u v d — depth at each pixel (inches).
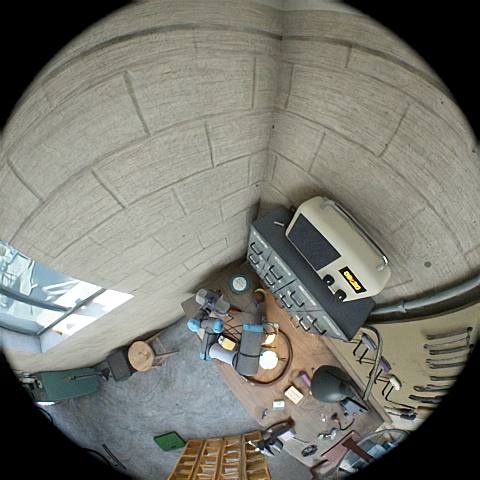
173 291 31.52
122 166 8.45
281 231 17.28
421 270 6.78
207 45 4.90
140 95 5.73
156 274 21.95
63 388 18.26
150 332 49.60
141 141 8.07
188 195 14.58
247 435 32.69
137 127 7.19
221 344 27.28
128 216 11.78
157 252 18.22
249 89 9.02
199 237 21.75
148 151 8.93
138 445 22.21
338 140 8.85
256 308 32.43
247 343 16.16
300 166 13.62
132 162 8.75
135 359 37.25
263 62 7.30
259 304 32.90
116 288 17.76
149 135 8.11
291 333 29.25
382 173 7.30
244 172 16.85
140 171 9.66
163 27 2.70
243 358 15.31
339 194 11.48
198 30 3.72
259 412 20.14
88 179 7.26
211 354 18.60
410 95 2.67
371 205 9.25
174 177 12.01
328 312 12.35
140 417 33.43
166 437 28.85
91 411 26.52
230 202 19.82
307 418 18.19
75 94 3.06
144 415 34.54
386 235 9.03
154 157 9.57
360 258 8.88
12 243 3.95
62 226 7.61
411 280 7.83
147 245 16.10
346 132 7.94
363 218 10.42
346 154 8.97
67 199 6.86
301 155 12.73
